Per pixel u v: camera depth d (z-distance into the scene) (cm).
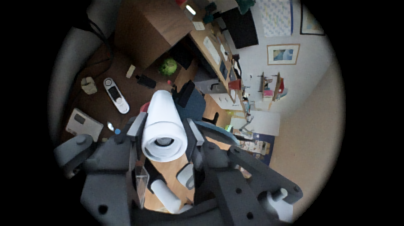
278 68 112.0
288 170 145.7
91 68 17.6
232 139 47.4
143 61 28.1
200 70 154.0
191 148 5.7
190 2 46.6
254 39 75.7
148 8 11.3
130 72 26.9
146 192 95.0
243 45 89.8
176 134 5.4
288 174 136.0
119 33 16.5
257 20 63.3
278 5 33.0
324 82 56.5
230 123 357.4
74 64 11.0
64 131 10.3
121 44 21.3
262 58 112.9
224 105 230.8
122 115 29.9
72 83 13.8
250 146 514.3
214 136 53.6
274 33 66.4
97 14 7.5
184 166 159.0
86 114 17.9
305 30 34.7
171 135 5.6
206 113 207.3
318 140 66.1
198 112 109.6
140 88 35.3
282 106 206.2
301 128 140.5
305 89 107.7
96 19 8.6
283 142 263.2
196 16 55.0
